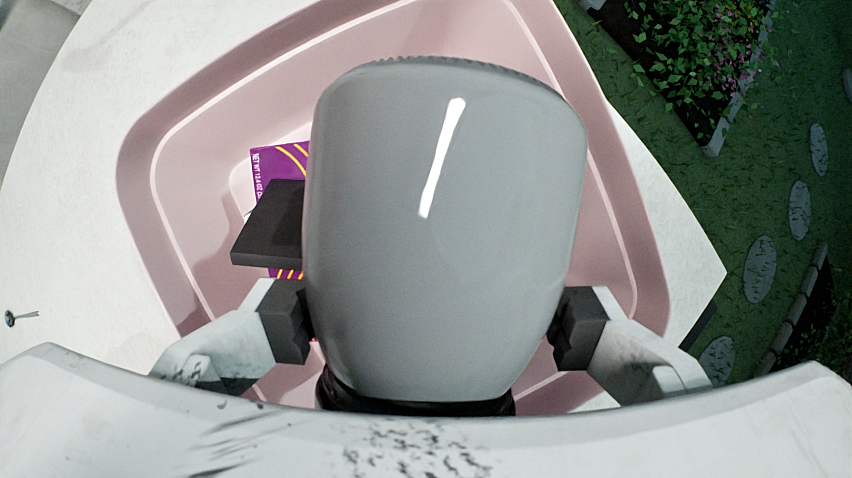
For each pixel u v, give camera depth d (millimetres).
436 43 288
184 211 256
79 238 348
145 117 187
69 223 343
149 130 204
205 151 270
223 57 186
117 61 319
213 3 323
